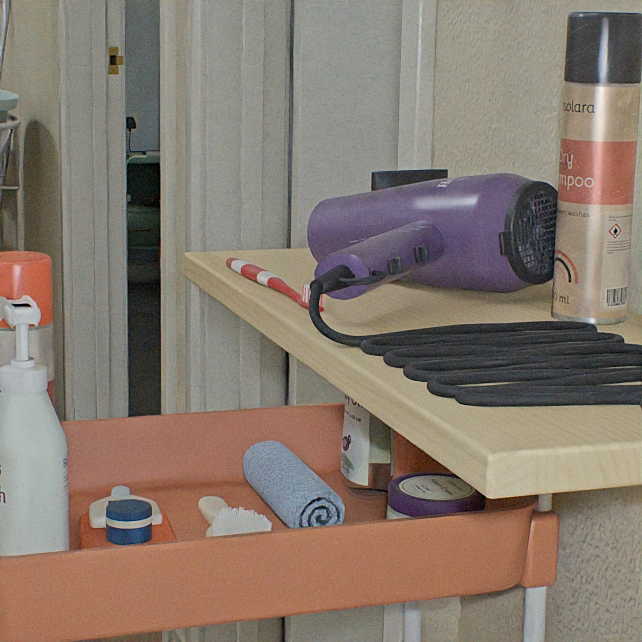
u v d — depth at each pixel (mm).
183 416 1224
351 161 2132
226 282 1073
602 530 1046
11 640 908
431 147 1312
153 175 5999
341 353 841
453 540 993
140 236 5673
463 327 891
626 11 981
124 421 1208
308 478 1119
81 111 3294
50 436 928
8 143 4306
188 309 2189
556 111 1083
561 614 1113
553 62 1083
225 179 2118
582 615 1081
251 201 2125
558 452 658
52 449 926
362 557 974
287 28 2112
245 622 2260
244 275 1080
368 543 972
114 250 3384
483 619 1252
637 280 984
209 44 2070
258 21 2075
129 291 5899
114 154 3338
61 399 3631
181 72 2228
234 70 2090
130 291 5900
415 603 1290
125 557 917
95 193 3330
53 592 908
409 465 1247
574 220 928
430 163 1315
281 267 1134
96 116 3295
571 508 1090
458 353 835
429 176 1208
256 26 2075
